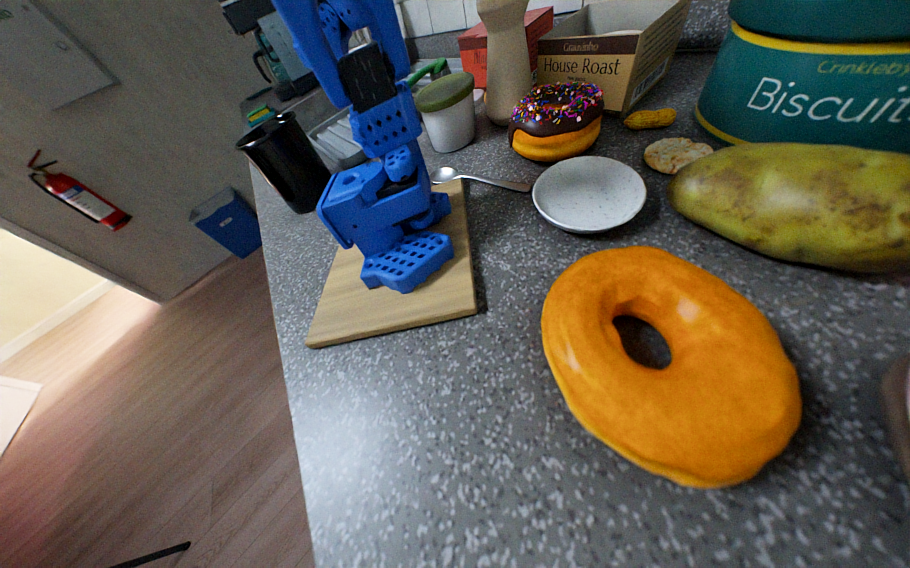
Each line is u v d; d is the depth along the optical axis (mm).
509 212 231
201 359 1597
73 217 1682
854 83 138
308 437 159
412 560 112
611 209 191
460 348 165
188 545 962
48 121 1482
